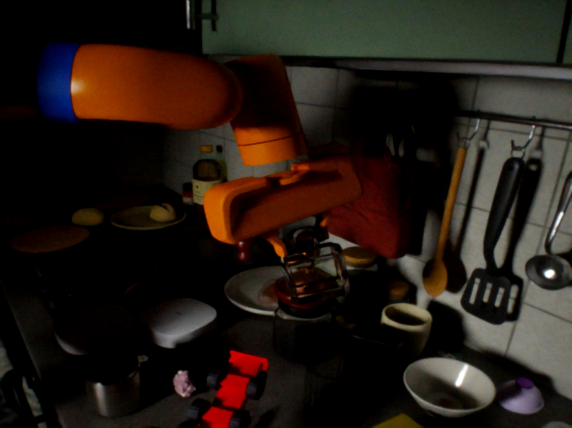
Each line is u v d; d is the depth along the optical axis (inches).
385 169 31.65
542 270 25.79
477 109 28.25
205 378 28.50
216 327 33.29
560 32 11.98
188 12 23.83
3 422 28.19
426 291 31.52
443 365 27.48
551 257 25.15
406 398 27.22
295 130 20.34
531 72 15.17
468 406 25.61
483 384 25.89
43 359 29.68
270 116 19.63
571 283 26.03
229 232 20.00
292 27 20.35
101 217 53.10
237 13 23.37
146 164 69.03
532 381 26.66
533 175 26.46
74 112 15.90
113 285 39.21
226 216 19.73
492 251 26.49
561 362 27.39
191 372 29.00
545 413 25.89
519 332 29.30
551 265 25.47
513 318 29.44
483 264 30.31
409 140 32.73
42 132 59.76
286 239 47.79
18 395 34.86
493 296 28.30
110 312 32.86
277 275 41.67
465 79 28.42
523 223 27.57
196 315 32.73
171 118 16.35
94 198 62.21
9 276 40.66
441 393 27.06
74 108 15.75
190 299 35.01
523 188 27.09
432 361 27.52
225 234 19.98
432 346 32.32
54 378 27.94
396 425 22.54
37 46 16.00
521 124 24.78
